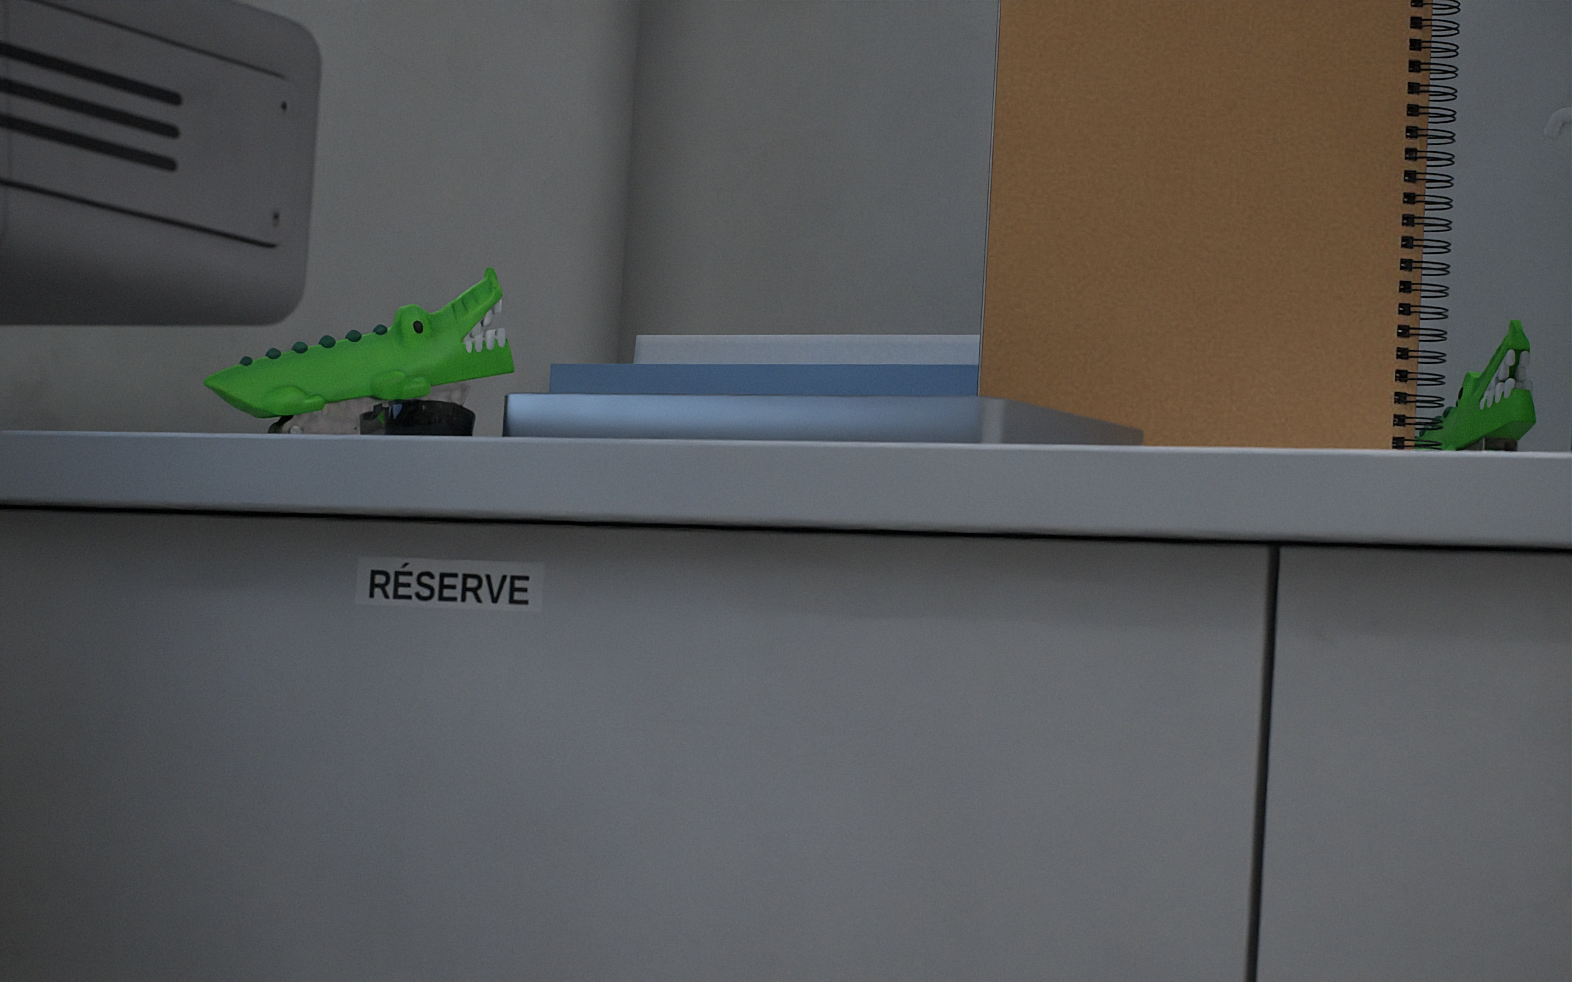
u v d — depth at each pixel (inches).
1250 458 41.28
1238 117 54.69
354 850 48.03
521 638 46.98
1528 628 40.28
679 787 45.61
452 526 47.67
